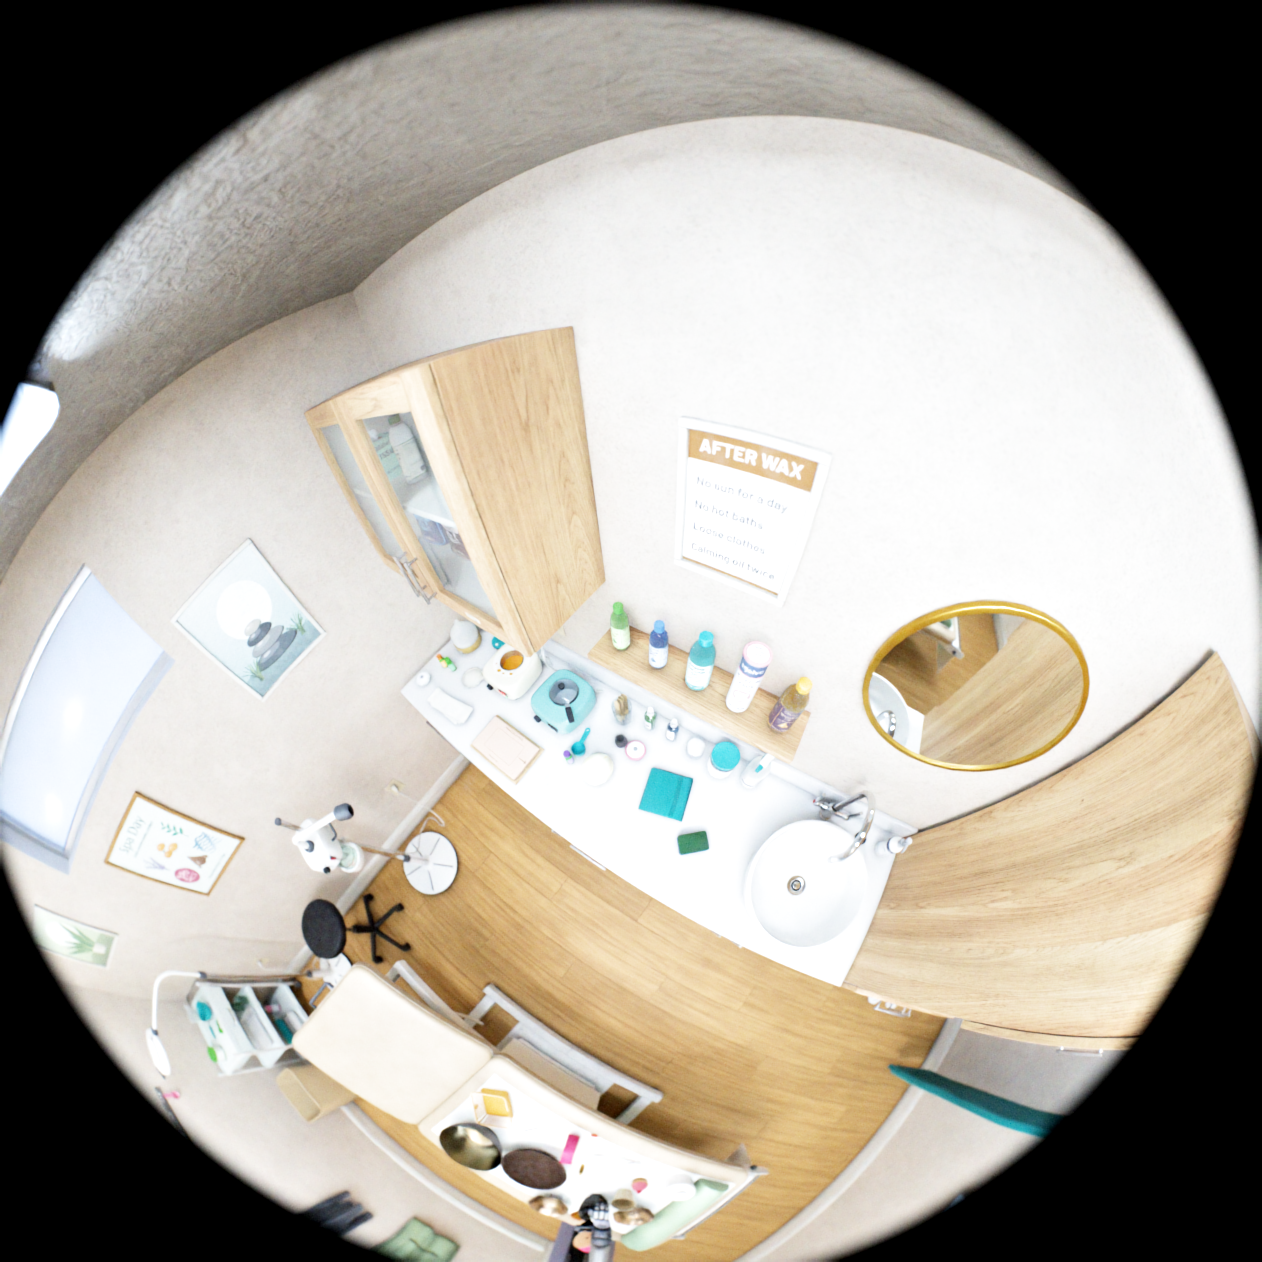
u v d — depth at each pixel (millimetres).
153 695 479
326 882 1325
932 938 462
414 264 416
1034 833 343
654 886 940
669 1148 405
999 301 104
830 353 292
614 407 538
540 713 1239
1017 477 225
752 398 402
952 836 633
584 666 1397
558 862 1755
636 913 1558
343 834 1387
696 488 570
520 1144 406
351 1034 551
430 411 354
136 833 369
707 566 687
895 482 358
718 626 804
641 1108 774
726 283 288
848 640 596
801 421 386
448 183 187
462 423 399
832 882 844
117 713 377
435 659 1551
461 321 518
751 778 1029
